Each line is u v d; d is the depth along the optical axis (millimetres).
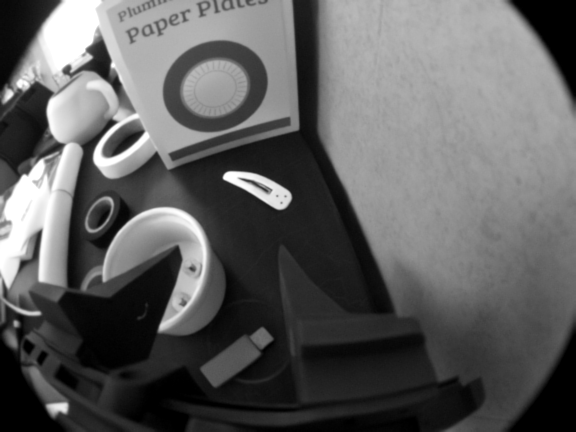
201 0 122
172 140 222
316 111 264
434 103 85
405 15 74
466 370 85
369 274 225
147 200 231
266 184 218
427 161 105
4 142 242
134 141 291
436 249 112
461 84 65
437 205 105
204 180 238
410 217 134
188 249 191
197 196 227
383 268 189
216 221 211
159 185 240
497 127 56
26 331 142
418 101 96
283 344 155
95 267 179
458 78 65
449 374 101
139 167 260
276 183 229
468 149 74
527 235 52
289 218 208
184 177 243
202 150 247
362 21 109
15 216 222
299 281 88
